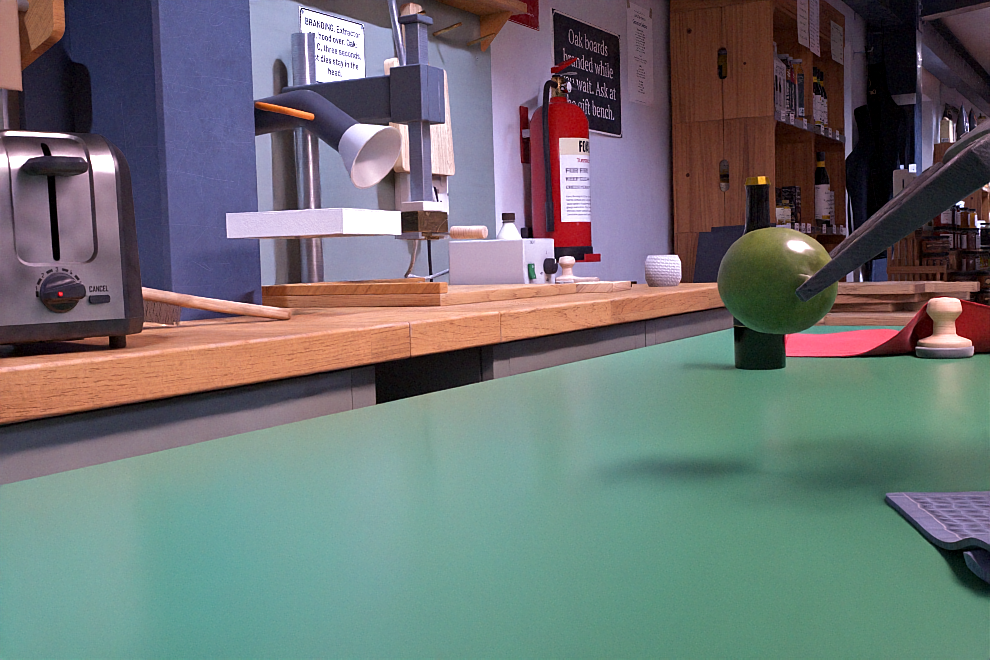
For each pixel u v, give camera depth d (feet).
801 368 3.983
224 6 5.023
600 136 10.936
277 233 4.603
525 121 9.549
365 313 4.911
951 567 1.470
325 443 2.637
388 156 5.448
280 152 6.717
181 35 4.798
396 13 6.506
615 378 3.840
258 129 5.569
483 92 8.807
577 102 10.431
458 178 8.486
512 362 5.031
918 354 4.234
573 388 3.586
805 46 13.219
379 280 6.788
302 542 1.705
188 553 1.659
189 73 4.839
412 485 2.113
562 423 2.841
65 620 1.359
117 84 5.180
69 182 3.032
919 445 2.376
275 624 1.319
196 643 1.261
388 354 4.028
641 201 11.852
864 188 20.535
